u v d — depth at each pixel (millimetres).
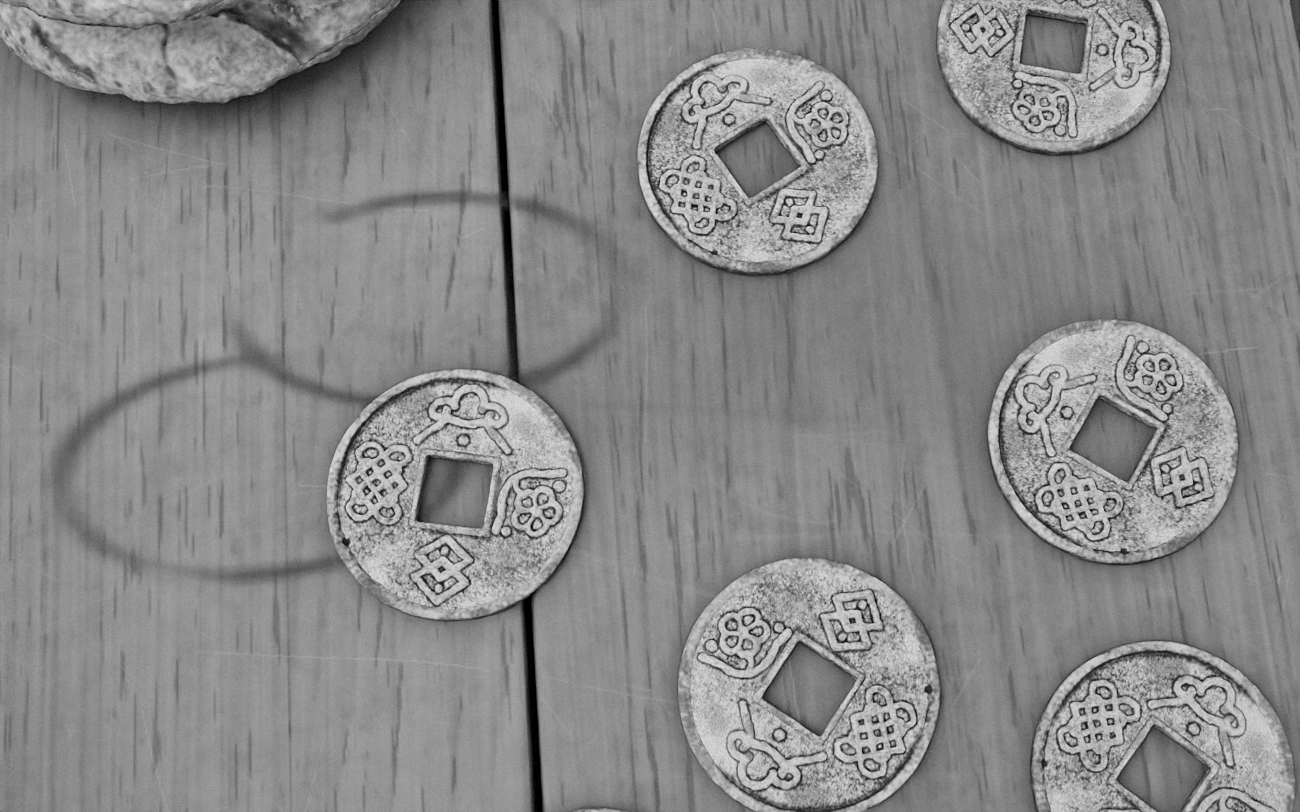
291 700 327
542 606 333
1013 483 340
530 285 351
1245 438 346
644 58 365
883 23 369
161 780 322
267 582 333
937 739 328
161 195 354
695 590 335
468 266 351
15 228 351
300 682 328
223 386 343
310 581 333
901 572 337
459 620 331
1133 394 344
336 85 361
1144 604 337
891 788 322
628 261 353
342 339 346
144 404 341
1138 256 356
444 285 350
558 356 347
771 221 353
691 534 338
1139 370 346
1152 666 331
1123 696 328
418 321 348
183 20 341
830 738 325
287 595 332
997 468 340
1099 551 336
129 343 345
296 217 353
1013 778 327
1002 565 338
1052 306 353
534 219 355
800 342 349
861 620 330
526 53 365
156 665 328
